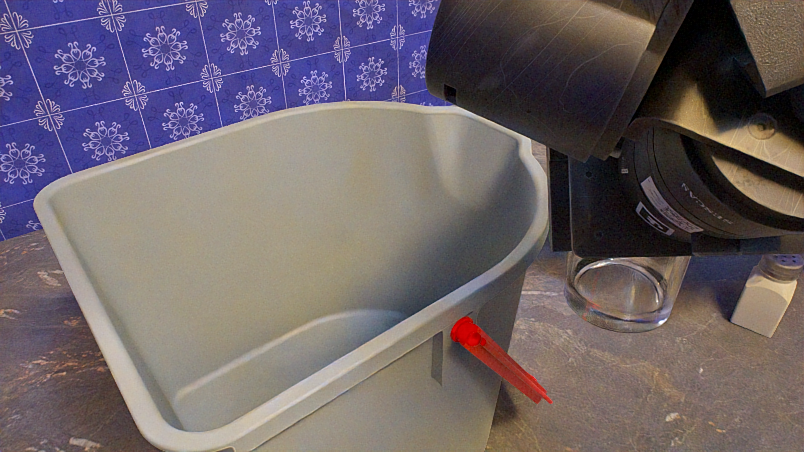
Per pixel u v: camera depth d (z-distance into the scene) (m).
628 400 0.565
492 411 0.477
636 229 0.236
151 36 0.791
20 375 0.602
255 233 0.556
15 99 0.733
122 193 0.455
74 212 0.434
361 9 0.956
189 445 0.238
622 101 0.147
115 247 0.470
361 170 0.570
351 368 0.272
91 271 0.449
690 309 0.670
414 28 1.035
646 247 0.235
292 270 0.606
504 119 0.170
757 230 0.155
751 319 0.632
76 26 0.733
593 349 0.622
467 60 0.157
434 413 0.376
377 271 0.637
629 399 0.566
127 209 0.464
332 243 0.612
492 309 0.358
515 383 0.411
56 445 0.531
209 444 0.238
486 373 0.405
